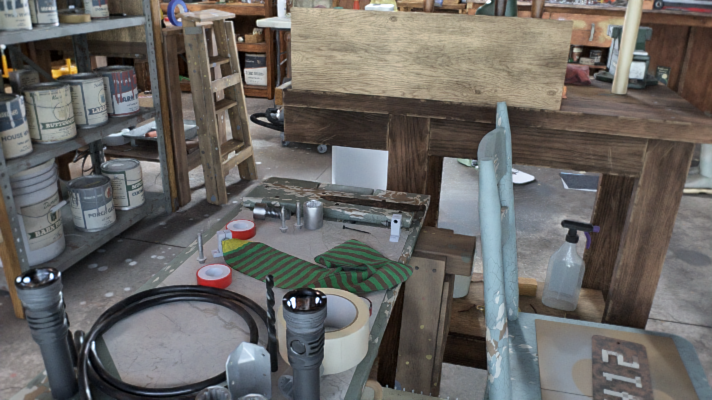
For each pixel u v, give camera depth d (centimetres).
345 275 77.2
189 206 275.0
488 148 88.9
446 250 94.7
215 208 273.5
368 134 121.7
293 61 117.4
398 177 123.7
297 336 49.7
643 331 109.9
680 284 214.7
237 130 298.0
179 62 548.0
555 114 107.6
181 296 73.9
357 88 116.0
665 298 204.9
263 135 395.6
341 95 117.5
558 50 103.1
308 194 106.5
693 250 242.4
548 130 111.4
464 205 284.5
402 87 113.5
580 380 95.6
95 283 205.6
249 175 308.2
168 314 71.5
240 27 540.9
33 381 58.8
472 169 337.5
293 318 48.4
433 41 108.4
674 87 461.0
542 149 113.1
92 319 184.4
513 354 102.7
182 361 63.0
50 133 192.7
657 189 110.0
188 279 79.8
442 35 107.6
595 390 92.8
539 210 280.7
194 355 64.1
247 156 296.4
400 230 94.7
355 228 97.1
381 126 120.2
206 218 262.3
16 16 169.8
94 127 214.1
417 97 113.5
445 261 91.8
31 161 179.5
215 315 71.7
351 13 110.5
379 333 69.2
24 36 170.0
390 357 143.1
